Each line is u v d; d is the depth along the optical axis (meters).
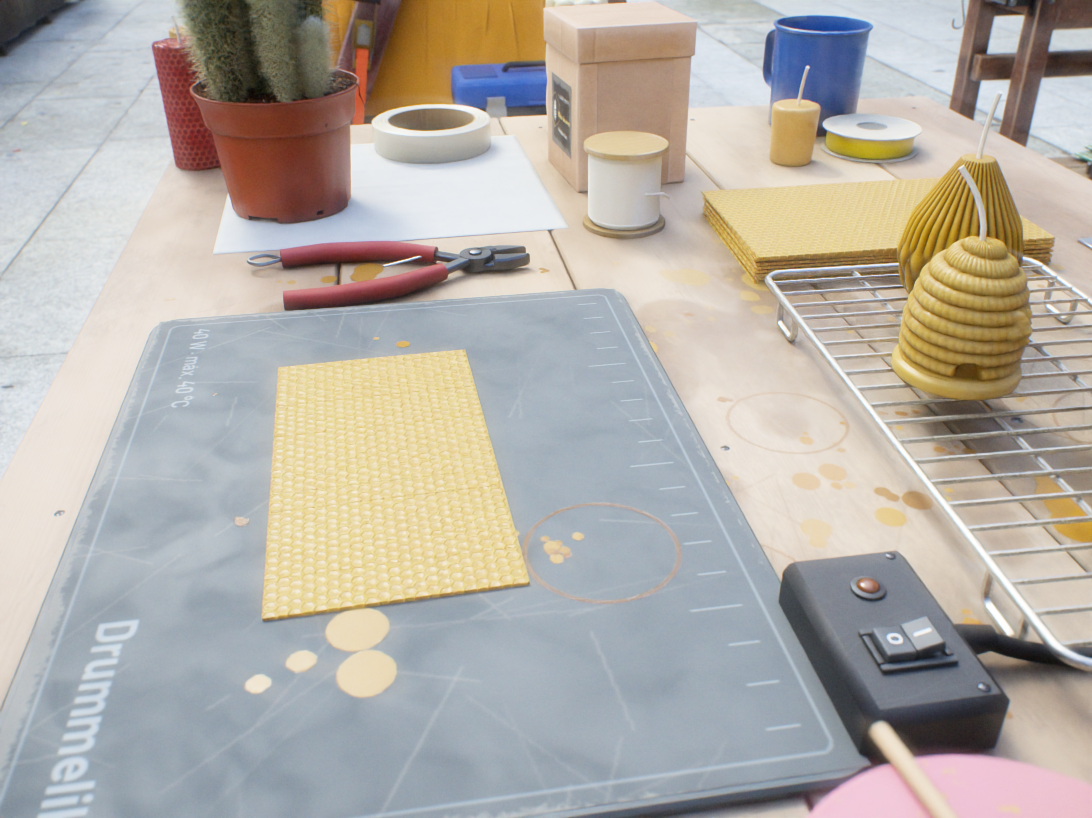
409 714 0.337
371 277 0.664
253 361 0.553
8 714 0.338
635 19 0.772
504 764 0.319
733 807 0.311
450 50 2.546
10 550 0.421
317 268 0.678
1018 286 0.462
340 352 0.562
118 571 0.401
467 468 0.459
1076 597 0.392
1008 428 0.462
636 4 0.831
